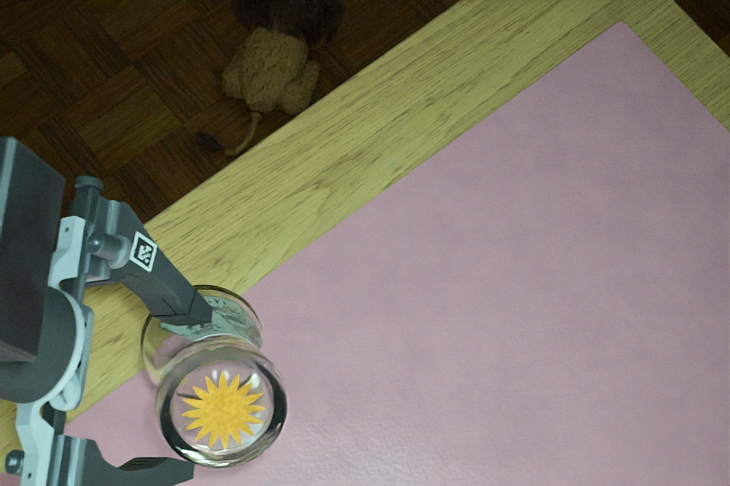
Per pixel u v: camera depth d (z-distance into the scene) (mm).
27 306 302
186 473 501
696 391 745
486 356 753
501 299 763
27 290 302
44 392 420
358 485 730
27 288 302
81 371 427
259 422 504
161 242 777
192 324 529
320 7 1516
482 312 761
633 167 789
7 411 745
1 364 393
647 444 736
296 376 750
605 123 798
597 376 749
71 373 421
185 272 771
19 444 740
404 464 734
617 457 734
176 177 1611
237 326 538
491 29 820
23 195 298
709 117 799
